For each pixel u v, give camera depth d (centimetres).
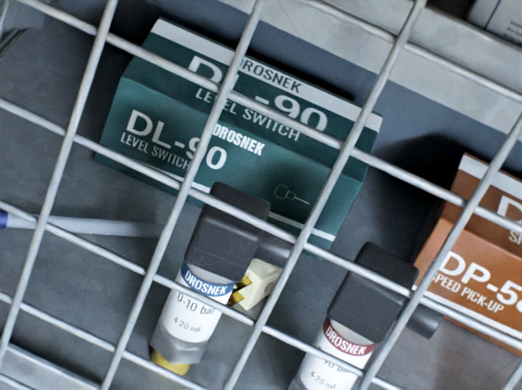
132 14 84.5
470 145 83.0
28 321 65.8
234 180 75.0
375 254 61.0
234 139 73.3
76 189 74.4
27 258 54.9
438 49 47.3
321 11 45.0
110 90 82.4
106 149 51.0
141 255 72.2
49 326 66.1
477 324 50.8
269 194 74.9
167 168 75.6
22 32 84.9
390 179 85.4
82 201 73.8
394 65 48.2
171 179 51.0
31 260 54.9
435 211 77.6
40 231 53.8
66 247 70.7
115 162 76.3
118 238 72.6
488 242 72.8
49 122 51.1
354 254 78.4
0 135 75.7
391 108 83.0
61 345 65.4
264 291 71.9
